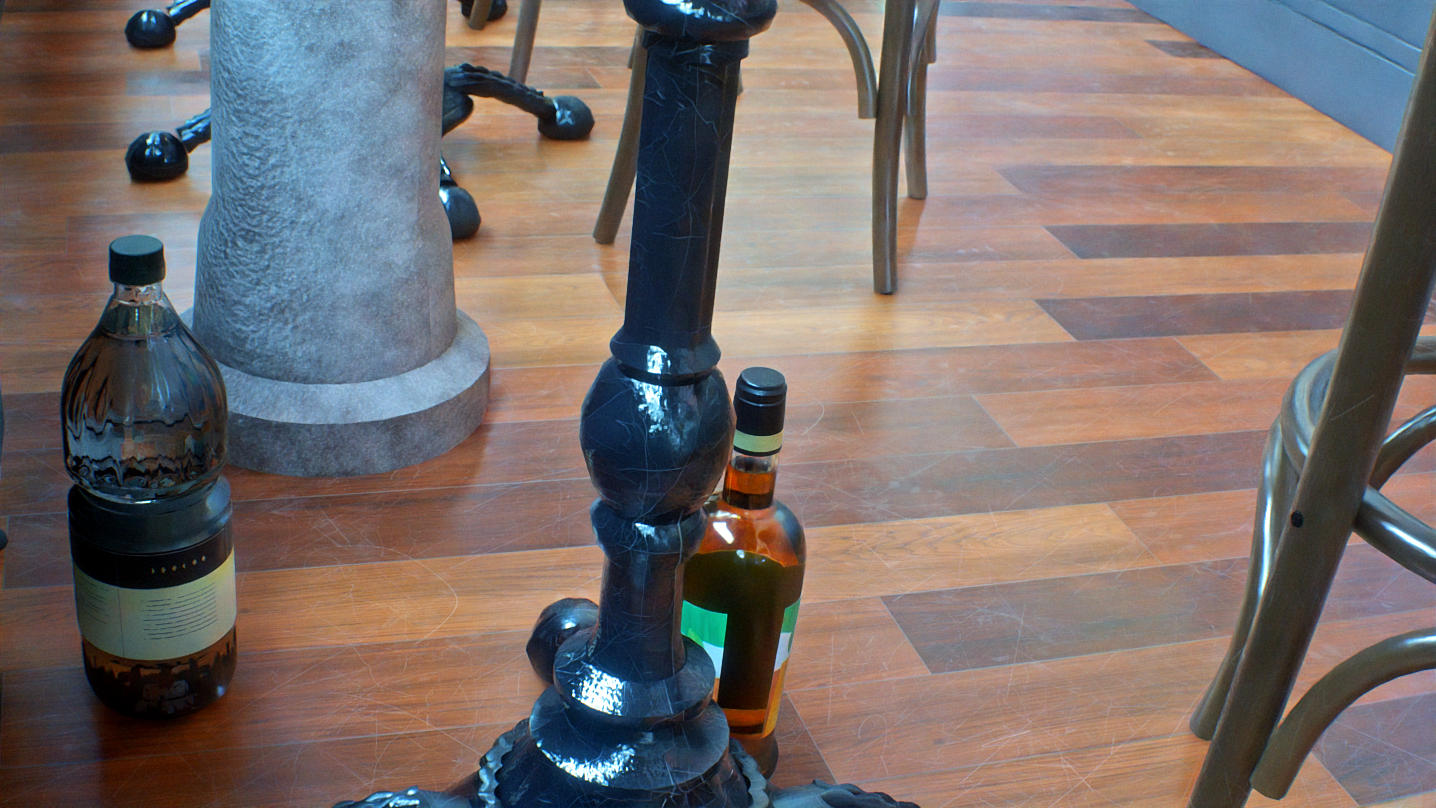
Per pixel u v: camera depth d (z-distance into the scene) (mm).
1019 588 1394
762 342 1752
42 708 1128
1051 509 1513
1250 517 1536
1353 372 803
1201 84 2813
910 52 1810
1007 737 1218
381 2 1320
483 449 1503
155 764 1094
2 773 1065
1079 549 1457
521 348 1683
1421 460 1674
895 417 1637
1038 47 2895
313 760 1117
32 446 1424
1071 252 2065
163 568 1072
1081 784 1179
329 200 1376
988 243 2061
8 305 1651
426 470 1461
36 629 1203
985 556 1432
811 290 1881
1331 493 826
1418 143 755
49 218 1848
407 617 1271
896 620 1336
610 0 2868
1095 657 1317
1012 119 2513
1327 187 2408
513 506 1425
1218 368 1815
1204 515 1531
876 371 1720
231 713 1149
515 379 1625
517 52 2355
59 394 1507
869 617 1336
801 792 993
